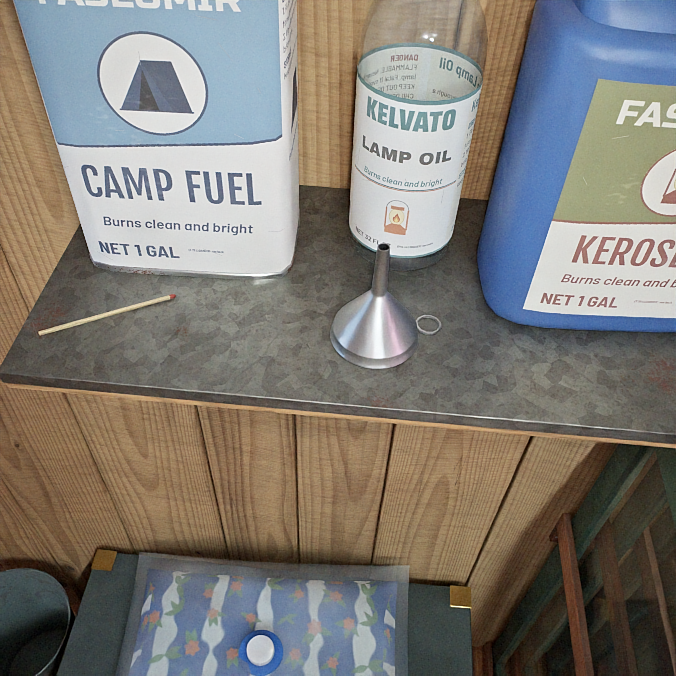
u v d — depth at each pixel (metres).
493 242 0.490
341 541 1.163
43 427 0.978
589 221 0.425
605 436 0.452
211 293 0.520
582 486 0.964
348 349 0.472
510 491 0.994
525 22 0.497
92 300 0.511
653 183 0.402
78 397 0.912
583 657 0.878
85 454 1.024
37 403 0.933
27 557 1.351
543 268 0.458
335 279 0.536
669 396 0.465
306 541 1.175
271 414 0.901
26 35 0.399
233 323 0.500
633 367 0.483
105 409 0.928
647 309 0.481
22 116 0.595
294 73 0.462
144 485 1.079
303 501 1.070
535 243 0.447
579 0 0.364
